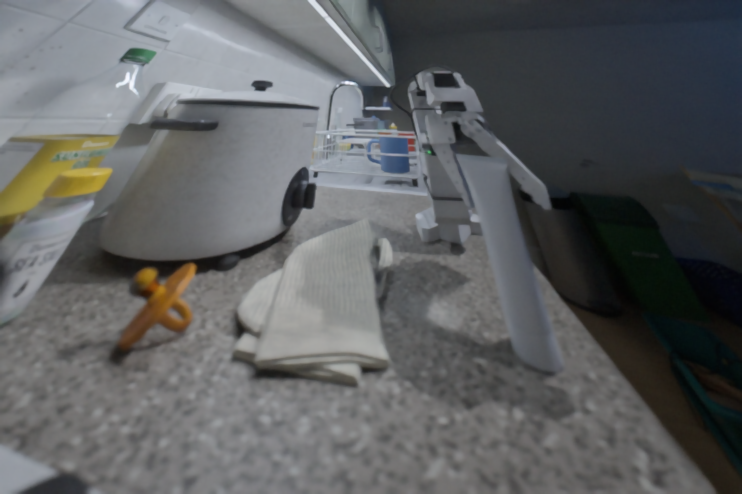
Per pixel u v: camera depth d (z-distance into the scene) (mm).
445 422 111
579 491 91
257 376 129
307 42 909
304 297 168
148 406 114
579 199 1526
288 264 206
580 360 142
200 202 238
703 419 745
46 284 193
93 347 142
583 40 2467
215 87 539
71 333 151
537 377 132
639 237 1333
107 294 184
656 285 1218
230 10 619
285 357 133
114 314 166
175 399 117
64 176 199
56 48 305
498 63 2471
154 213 232
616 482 94
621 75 2156
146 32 405
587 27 2564
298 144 326
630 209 1432
